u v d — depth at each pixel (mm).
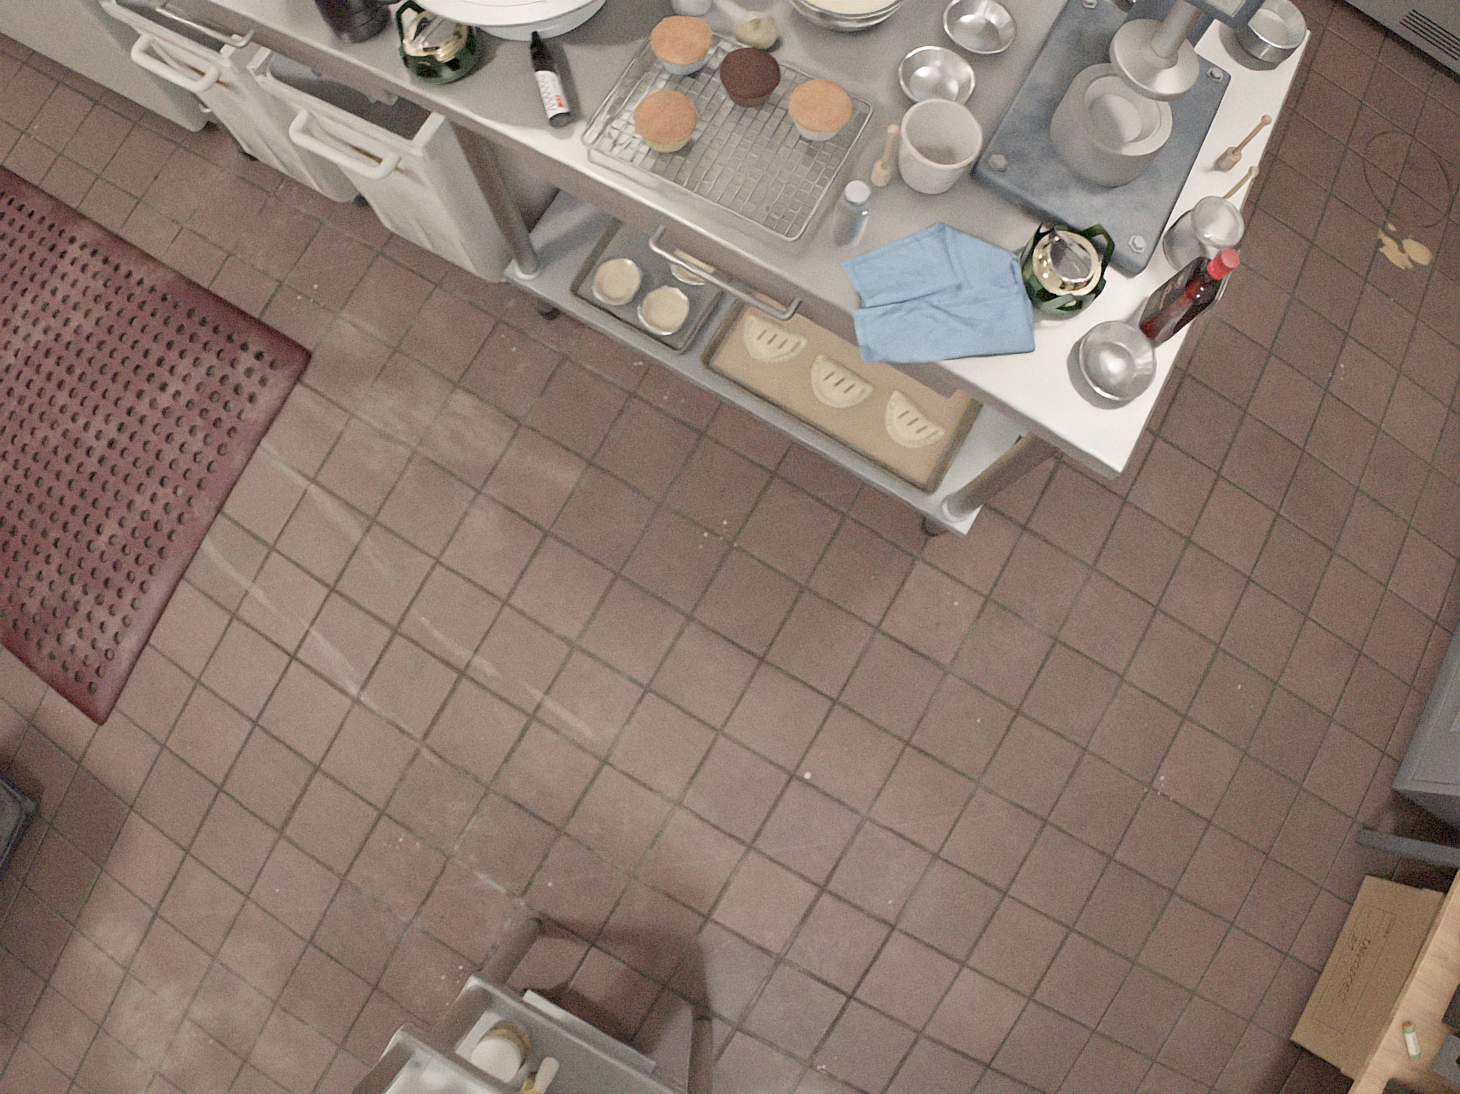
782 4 1092
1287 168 2040
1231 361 1971
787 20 1088
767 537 1921
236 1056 1773
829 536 1921
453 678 1884
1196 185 1058
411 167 1423
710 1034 1684
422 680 1884
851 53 1081
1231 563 1910
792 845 1838
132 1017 1781
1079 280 982
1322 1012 1713
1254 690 1873
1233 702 1870
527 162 1187
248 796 1851
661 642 1894
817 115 999
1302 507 1925
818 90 1002
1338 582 1903
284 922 1815
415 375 1971
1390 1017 1452
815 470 1940
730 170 1059
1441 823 1825
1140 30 867
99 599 1908
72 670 1873
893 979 1800
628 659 1890
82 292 1996
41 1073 1759
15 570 1904
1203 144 1067
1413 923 1592
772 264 1043
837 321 1142
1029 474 1937
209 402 1953
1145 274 1042
